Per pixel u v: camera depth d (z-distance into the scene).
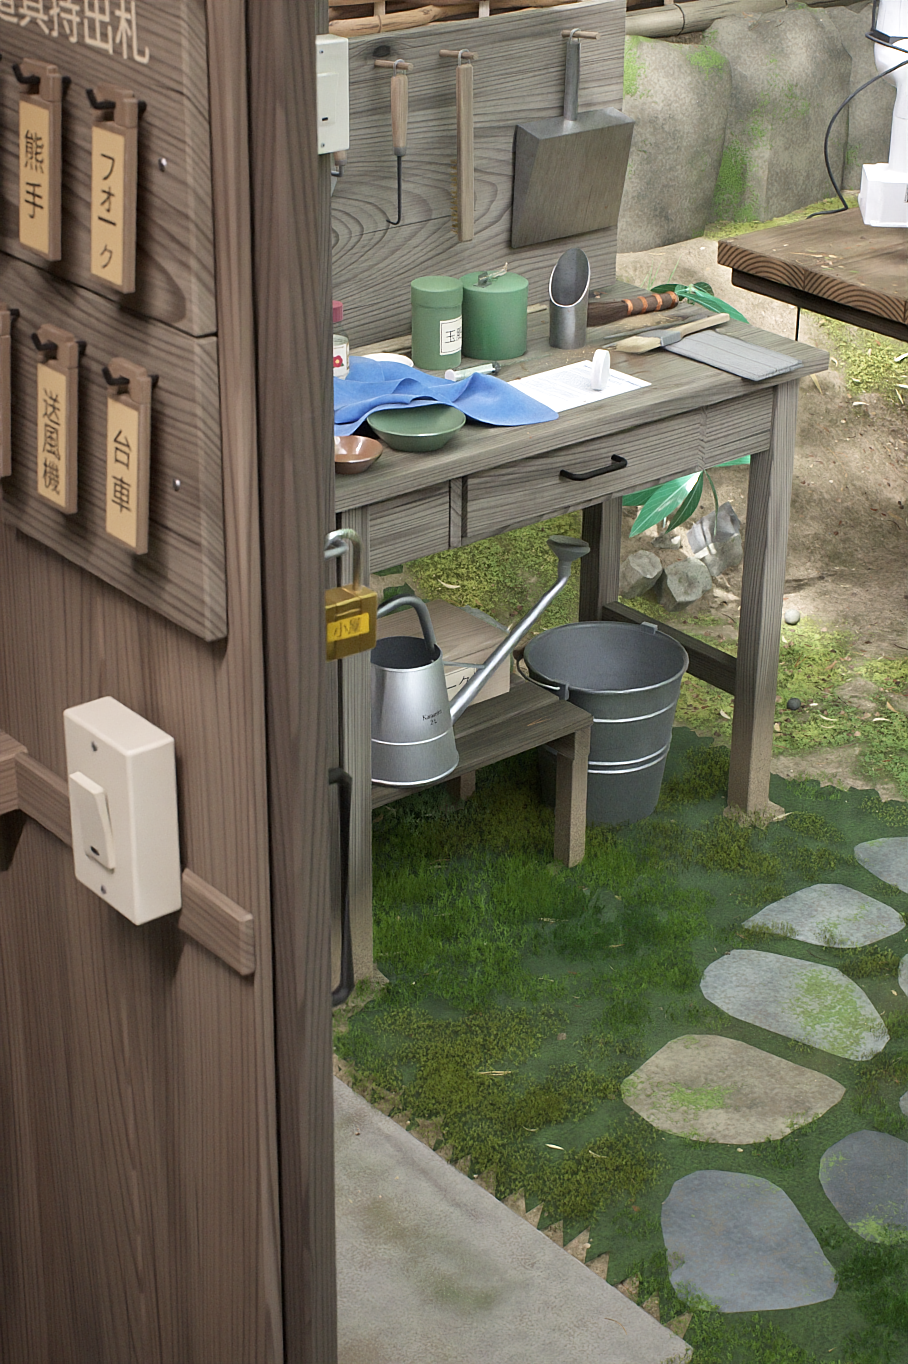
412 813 3.648
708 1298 2.674
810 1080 3.043
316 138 1.255
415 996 3.206
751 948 3.319
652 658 3.676
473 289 3.275
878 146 5.252
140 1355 1.770
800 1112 2.982
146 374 1.314
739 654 3.566
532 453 3.057
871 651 4.178
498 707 3.436
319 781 1.419
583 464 3.153
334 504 2.860
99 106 1.249
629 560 4.249
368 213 3.285
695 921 3.378
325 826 1.435
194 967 1.531
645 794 3.610
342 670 3.013
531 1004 3.192
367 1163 2.887
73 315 1.389
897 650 4.182
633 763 3.559
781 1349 2.603
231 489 1.338
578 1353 2.596
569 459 3.134
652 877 3.480
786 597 4.376
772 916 3.392
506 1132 2.932
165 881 1.481
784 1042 3.119
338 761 3.016
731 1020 3.163
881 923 3.378
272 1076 1.511
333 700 2.971
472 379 3.153
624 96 4.809
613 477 3.199
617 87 3.496
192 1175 1.618
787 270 3.875
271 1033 1.497
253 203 1.276
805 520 4.559
